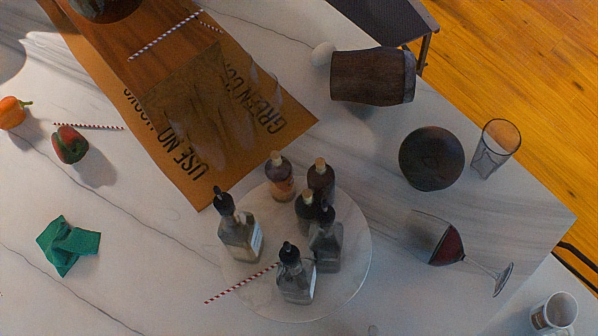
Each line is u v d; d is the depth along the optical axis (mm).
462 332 982
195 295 1039
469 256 1047
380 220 1090
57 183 1158
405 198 1108
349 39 1290
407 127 1180
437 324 992
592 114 2376
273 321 1011
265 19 1329
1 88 1286
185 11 1152
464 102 2432
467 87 2467
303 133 1185
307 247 1060
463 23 2632
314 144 1172
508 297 1005
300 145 1172
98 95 1256
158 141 1191
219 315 1020
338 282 1026
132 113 1226
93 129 1215
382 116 1194
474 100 2435
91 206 1131
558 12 2652
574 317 1074
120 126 1215
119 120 1222
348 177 1135
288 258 771
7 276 1064
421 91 1218
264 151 1168
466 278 1028
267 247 1063
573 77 2470
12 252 1089
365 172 1138
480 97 2441
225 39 1305
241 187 1136
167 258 1074
